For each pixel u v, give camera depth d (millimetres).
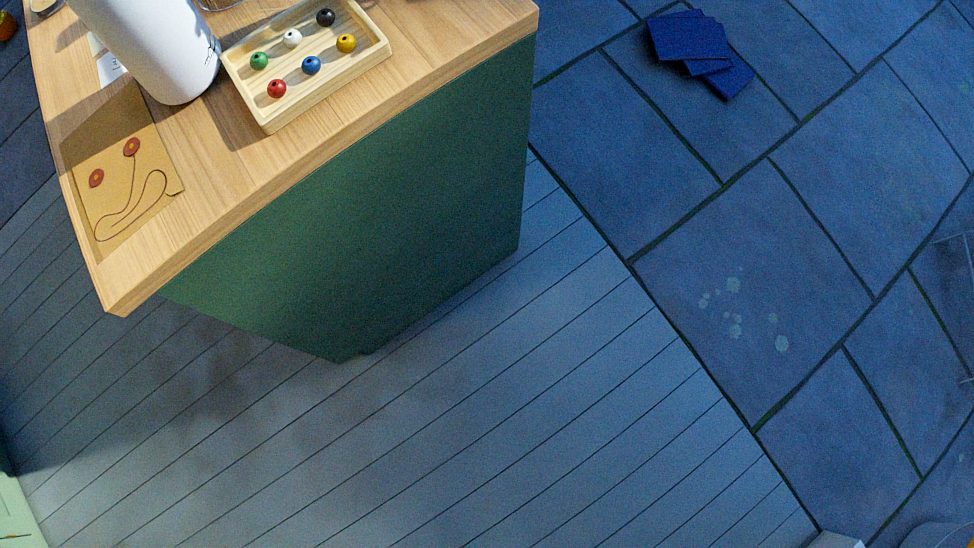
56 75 519
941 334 1209
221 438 1193
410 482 1168
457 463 1177
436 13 513
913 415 1161
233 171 478
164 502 1153
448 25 509
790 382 1198
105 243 462
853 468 1139
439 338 1242
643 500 1147
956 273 1247
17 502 1036
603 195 1314
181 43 427
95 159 485
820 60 1408
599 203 1310
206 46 463
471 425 1196
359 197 614
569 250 1284
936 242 1262
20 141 1412
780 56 1408
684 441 1176
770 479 1145
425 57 500
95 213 470
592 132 1353
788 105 1370
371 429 1197
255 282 615
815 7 1457
